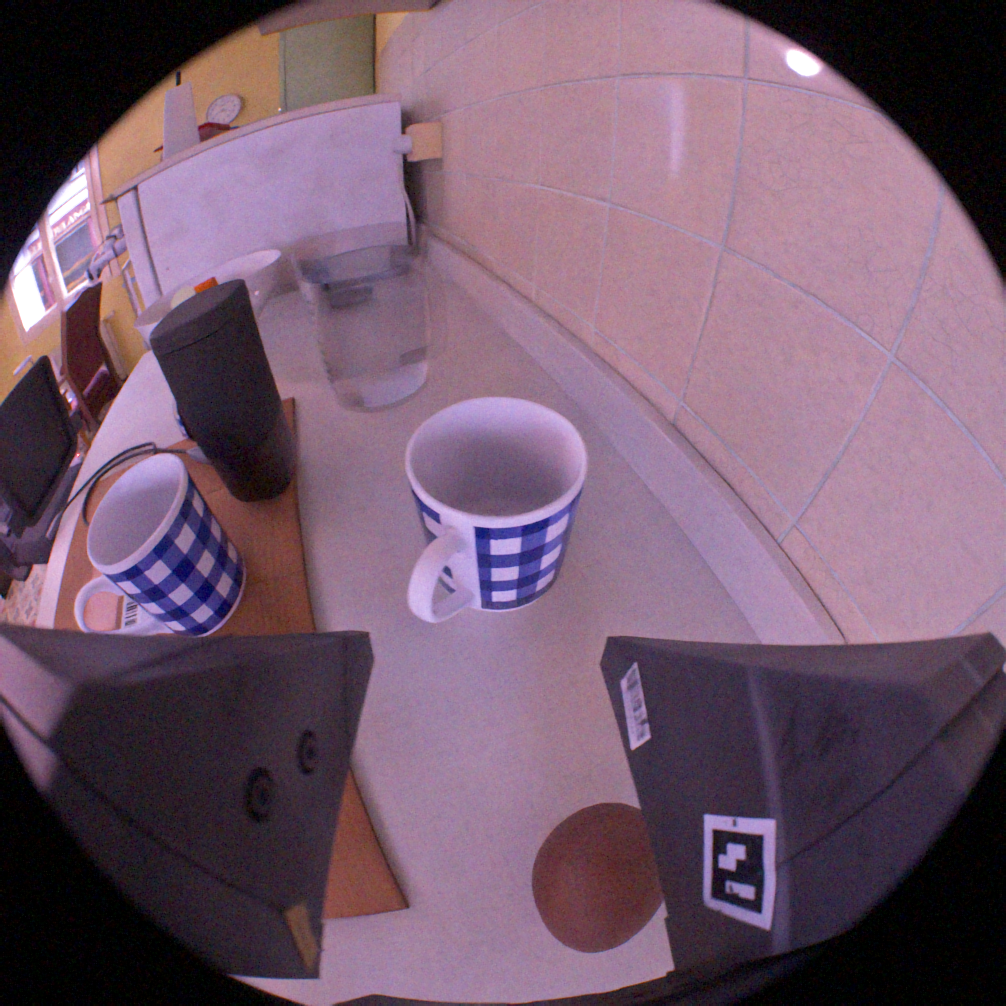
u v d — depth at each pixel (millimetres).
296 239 563
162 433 345
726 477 234
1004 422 56
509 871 138
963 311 60
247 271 477
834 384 140
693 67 102
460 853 144
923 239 62
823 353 140
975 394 67
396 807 158
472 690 201
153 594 157
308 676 58
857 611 152
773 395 179
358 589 238
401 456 313
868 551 142
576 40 147
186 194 380
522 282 404
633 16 96
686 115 133
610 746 181
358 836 142
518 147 294
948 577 95
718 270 180
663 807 57
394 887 125
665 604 234
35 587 1018
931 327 79
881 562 134
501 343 431
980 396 65
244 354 200
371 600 234
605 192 230
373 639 218
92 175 800
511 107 267
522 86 233
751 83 84
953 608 91
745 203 139
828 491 161
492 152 340
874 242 86
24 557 682
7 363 1127
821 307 130
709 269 185
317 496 286
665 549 260
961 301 59
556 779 170
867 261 95
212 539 193
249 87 1071
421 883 131
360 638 91
